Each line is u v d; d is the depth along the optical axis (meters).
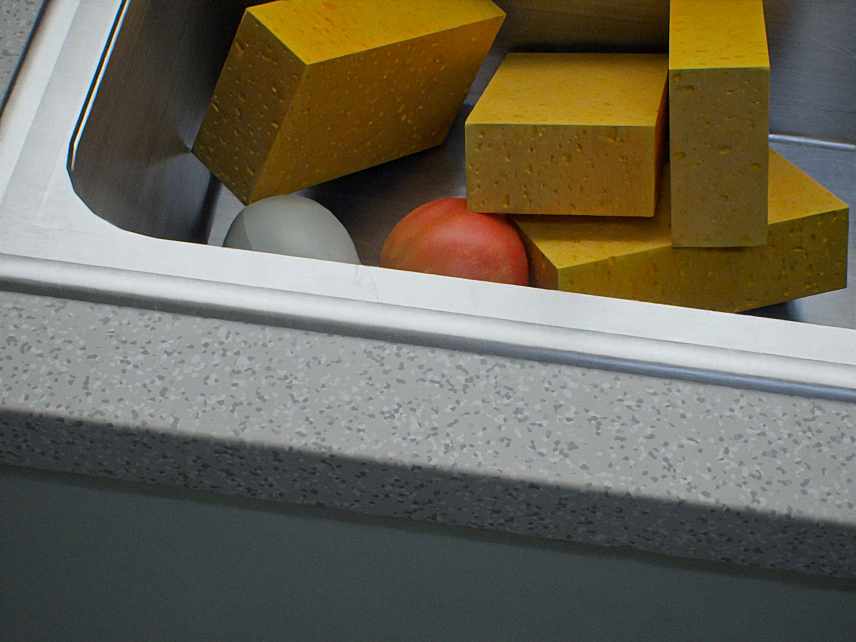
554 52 1.134
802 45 1.106
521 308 0.762
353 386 0.734
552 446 0.720
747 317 0.764
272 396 0.729
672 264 0.984
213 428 0.718
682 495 0.707
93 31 0.860
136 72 0.904
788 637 0.803
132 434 0.719
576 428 0.726
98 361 0.736
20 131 0.814
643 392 0.739
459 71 1.087
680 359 0.746
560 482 0.709
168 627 0.867
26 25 0.864
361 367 0.741
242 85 0.994
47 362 0.735
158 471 0.736
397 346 0.749
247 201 1.016
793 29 1.099
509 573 0.794
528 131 0.972
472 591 0.809
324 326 0.751
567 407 0.732
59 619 0.875
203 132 1.024
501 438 0.721
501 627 0.828
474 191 0.989
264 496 0.739
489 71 1.151
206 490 0.741
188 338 0.746
